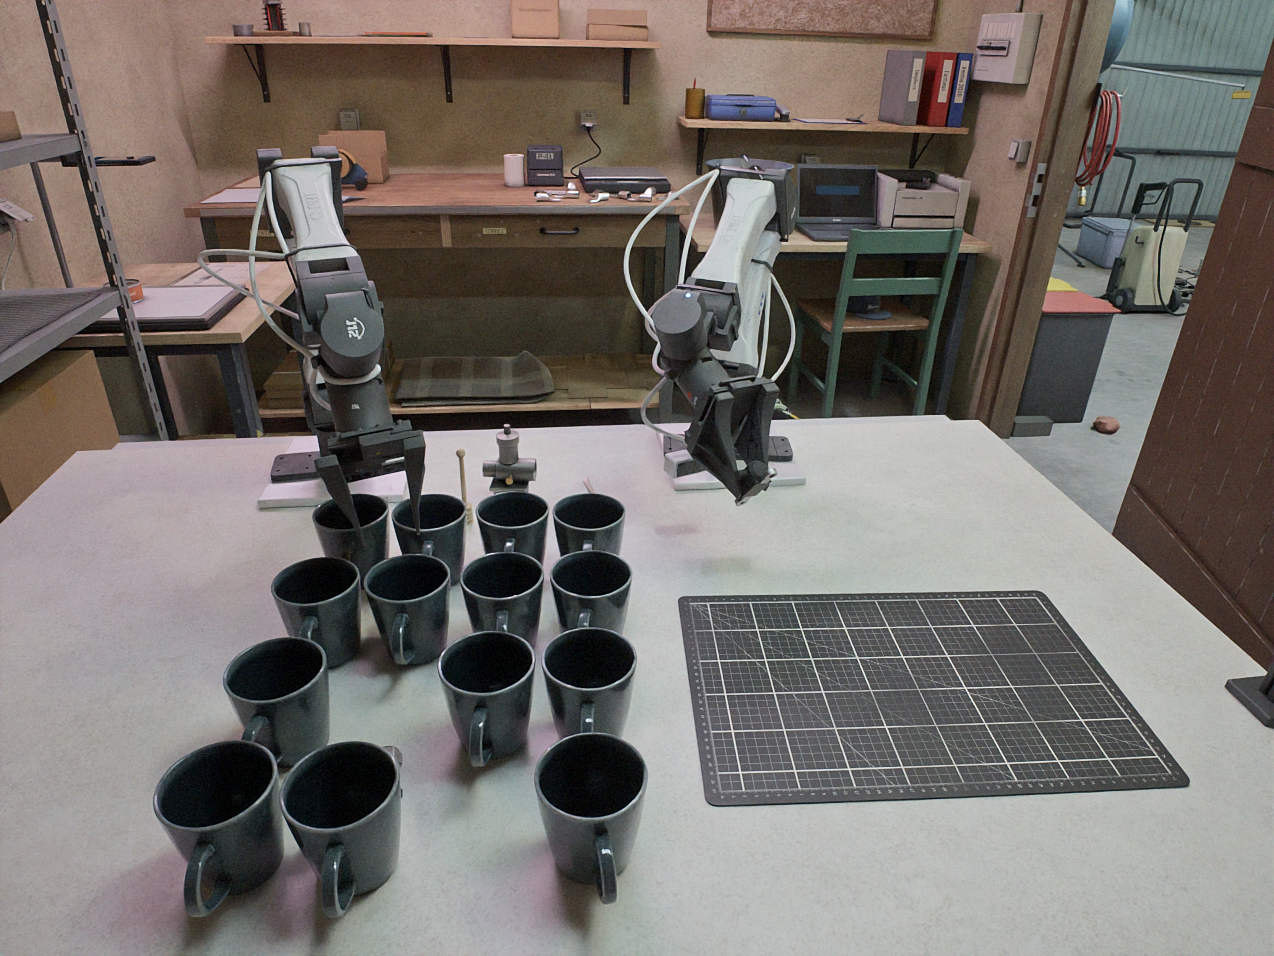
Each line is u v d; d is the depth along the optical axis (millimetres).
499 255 3341
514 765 729
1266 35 7142
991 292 3050
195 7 2801
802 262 3498
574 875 616
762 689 820
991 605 952
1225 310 1858
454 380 3108
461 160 3150
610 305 3495
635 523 1102
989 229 3044
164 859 632
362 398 805
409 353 3495
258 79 2933
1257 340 1738
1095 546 1075
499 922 597
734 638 890
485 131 3110
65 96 1569
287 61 2917
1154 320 4762
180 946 570
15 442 1431
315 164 929
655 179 2855
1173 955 579
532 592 810
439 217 2613
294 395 2914
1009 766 736
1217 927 598
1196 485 1934
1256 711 794
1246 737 772
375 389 817
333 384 810
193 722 763
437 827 669
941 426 1407
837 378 3772
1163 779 723
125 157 1841
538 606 832
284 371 3001
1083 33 2522
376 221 2596
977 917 607
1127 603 963
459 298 3407
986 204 3057
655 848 657
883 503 1165
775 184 1089
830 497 1177
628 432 1356
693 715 789
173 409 2802
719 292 1014
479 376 3131
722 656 864
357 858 579
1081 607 955
